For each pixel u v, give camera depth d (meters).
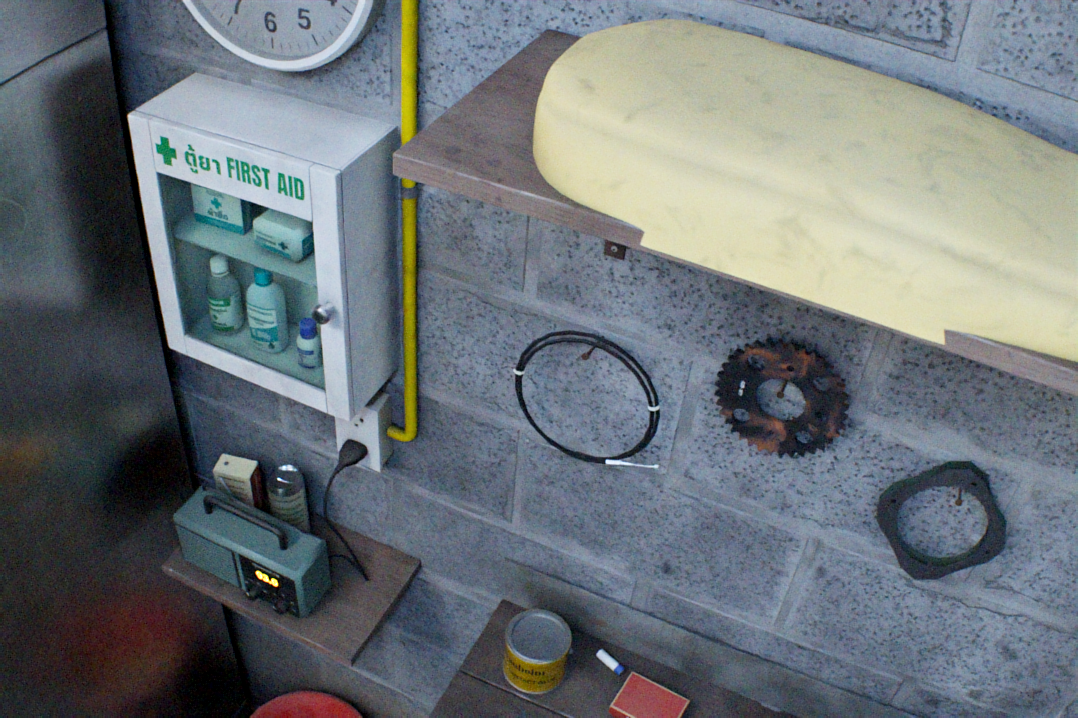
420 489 1.544
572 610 1.537
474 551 1.571
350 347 1.243
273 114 1.171
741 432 1.168
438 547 1.606
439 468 1.491
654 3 0.951
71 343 1.319
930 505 1.146
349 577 1.608
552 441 1.294
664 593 1.439
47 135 1.156
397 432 1.458
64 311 1.287
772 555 1.303
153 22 1.233
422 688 1.906
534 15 1.011
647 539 1.386
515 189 0.771
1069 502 1.058
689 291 1.126
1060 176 0.748
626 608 1.479
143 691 1.750
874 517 1.194
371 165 1.140
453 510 1.533
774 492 1.241
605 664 1.517
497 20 1.032
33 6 1.062
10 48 1.053
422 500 1.552
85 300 1.319
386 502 1.597
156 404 1.546
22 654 1.397
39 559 1.381
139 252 1.395
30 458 1.306
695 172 0.713
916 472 1.129
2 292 1.169
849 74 0.821
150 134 1.161
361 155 1.112
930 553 1.188
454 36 1.065
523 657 1.422
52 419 1.327
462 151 0.809
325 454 1.595
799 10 0.893
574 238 1.151
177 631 1.806
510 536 1.510
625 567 1.440
